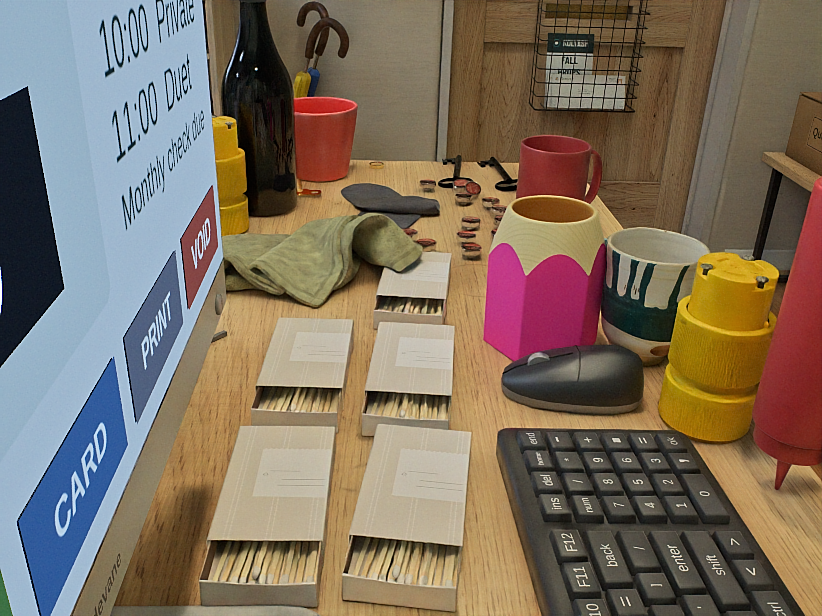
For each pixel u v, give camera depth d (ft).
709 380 1.795
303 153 3.470
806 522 1.634
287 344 2.094
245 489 1.568
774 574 1.436
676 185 9.269
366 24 7.861
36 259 0.664
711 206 8.889
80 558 0.773
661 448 1.748
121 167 0.891
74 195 0.750
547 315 2.098
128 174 0.917
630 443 1.761
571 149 3.132
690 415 1.855
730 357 1.757
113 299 0.867
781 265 9.204
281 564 1.464
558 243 2.017
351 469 1.742
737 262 1.796
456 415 1.942
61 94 0.716
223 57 7.200
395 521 1.499
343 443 1.826
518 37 8.448
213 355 2.163
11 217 0.617
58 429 0.715
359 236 2.631
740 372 1.773
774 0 7.928
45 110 0.681
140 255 0.968
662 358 2.201
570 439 1.733
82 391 0.775
